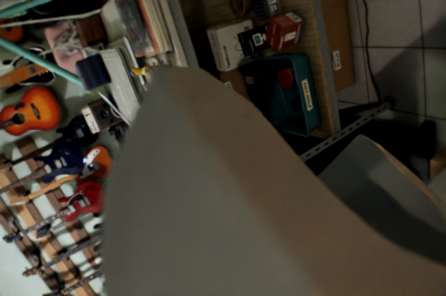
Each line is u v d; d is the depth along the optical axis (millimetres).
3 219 2689
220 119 68
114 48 1186
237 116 73
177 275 61
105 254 95
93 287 3341
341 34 1404
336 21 1365
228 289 51
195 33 1420
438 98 1203
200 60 1457
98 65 1422
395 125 1457
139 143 82
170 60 906
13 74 2294
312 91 1191
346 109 1695
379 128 1467
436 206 93
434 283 58
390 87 1387
